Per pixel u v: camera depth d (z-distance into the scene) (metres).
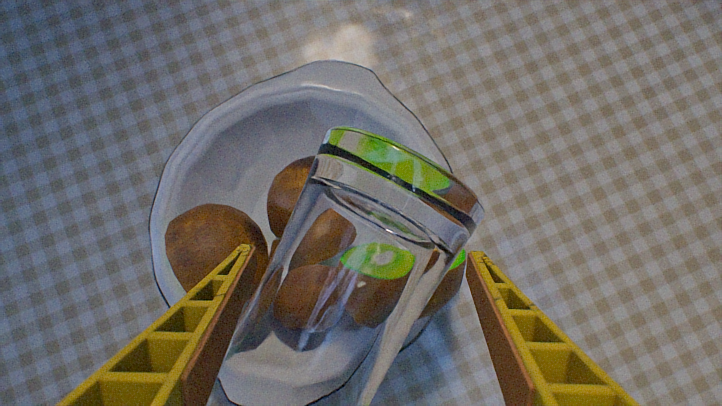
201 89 0.334
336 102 0.290
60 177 0.322
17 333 0.304
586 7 0.347
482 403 0.298
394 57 0.339
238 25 0.343
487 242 0.316
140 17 0.344
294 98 0.289
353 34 0.342
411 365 0.302
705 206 0.322
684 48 0.342
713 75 0.338
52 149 0.326
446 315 0.308
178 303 0.128
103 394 0.101
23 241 0.315
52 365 0.301
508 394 0.117
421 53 0.340
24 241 0.315
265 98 0.288
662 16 0.346
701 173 0.326
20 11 0.344
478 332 0.306
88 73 0.336
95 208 0.319
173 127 0.329
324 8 0.346
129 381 0.100
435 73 0.337
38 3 0.345
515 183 0.324
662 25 0.345
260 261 0.255
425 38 0.342
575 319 0.308
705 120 0.332
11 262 0.312
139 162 0.325
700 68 0.339
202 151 0.283
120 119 0.330
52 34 0.341
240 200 0.309
